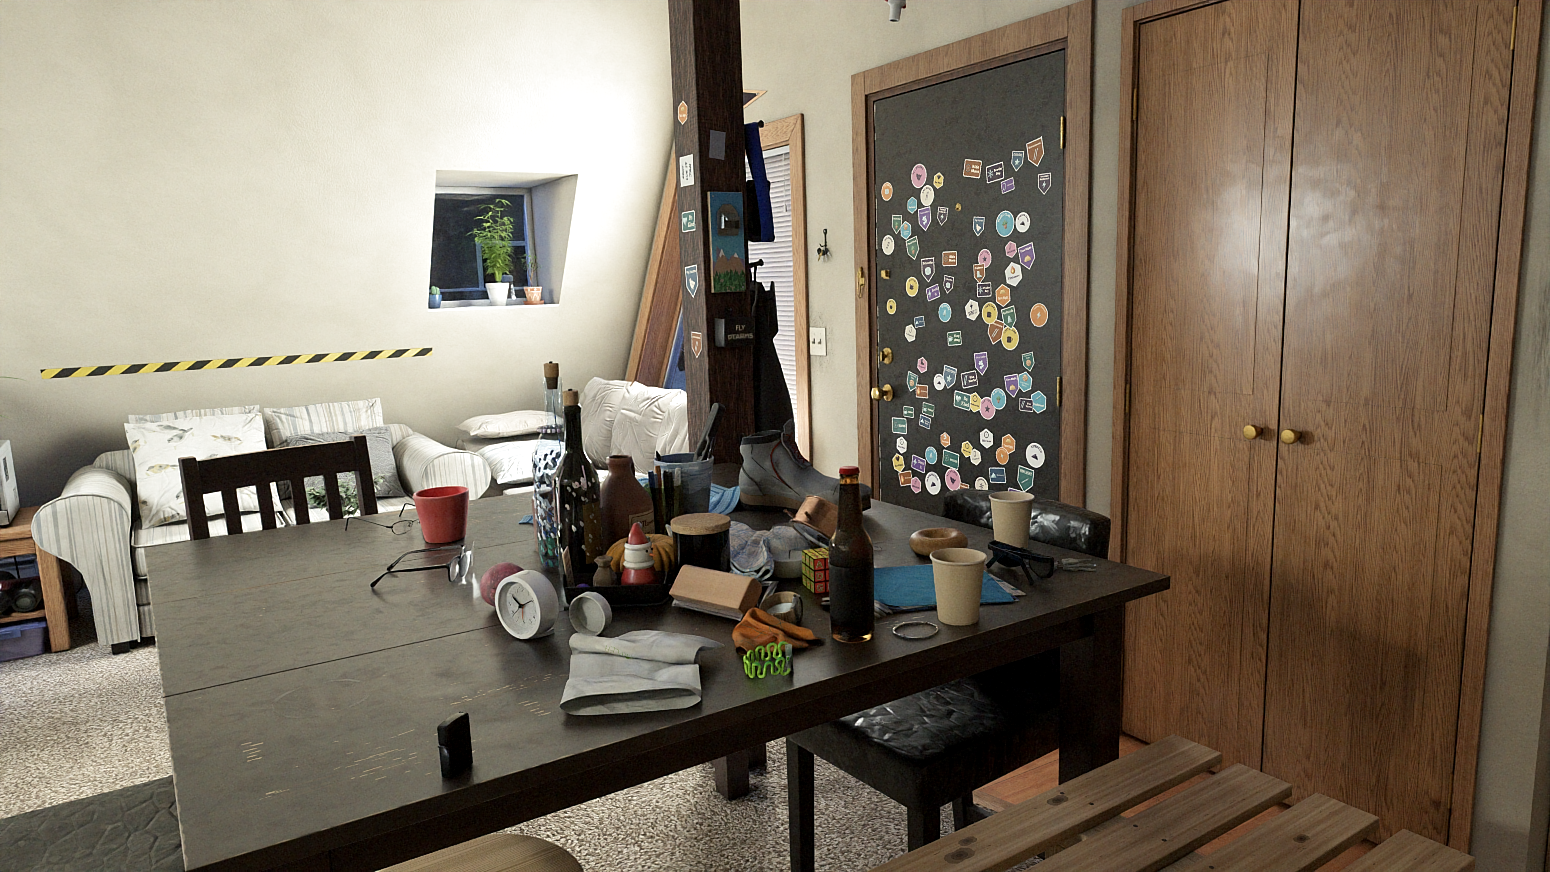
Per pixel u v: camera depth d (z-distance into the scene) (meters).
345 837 0.932
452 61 4.311
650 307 5.502
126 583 3.966
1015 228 3.161
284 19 3.909
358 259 4.684
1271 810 2.580
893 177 3.640
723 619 1.458
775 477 2.101
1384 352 2.253
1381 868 1.290
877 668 1.272
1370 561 2.332
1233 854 1.332
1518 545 2.070
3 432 4.420
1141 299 2.790
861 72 3.704
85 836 1.458
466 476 4.645
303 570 1.792
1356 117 2.247
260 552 1.928
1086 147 2.872
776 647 1.274
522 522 2.092
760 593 1.468
